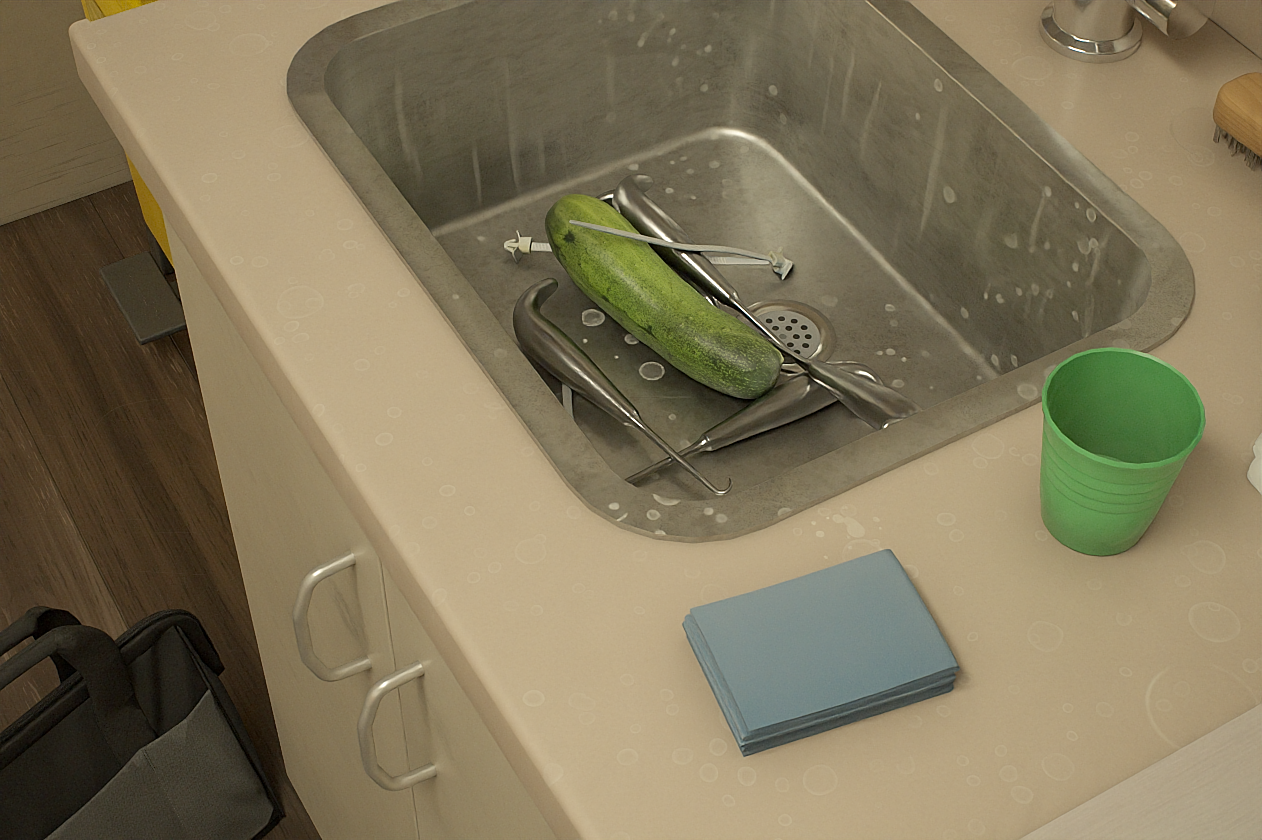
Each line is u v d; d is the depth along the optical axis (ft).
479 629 2.587
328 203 3.160
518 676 2.536
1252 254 3.100
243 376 3.724
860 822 2.394
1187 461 2.800
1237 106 3.183
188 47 3.439
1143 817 2.388
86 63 3.446
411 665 3.275
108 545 6.366
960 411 2.844
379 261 3.068
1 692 5.970
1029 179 3.283
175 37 3.459
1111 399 2.685
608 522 2.713
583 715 2.496
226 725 5.419
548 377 3.546
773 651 2.495
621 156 3.941
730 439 3.410
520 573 2.651
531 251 3.773
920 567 2.664
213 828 5.447
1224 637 2.588
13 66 6.988
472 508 2.728
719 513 2.709
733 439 3.413
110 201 7.515
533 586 2.636
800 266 3.752
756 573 2.655
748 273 3.737
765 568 2.661
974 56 3.442
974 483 2.768
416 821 3.888
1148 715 2.503
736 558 2.672
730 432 3.406
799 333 3.625
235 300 3.045
